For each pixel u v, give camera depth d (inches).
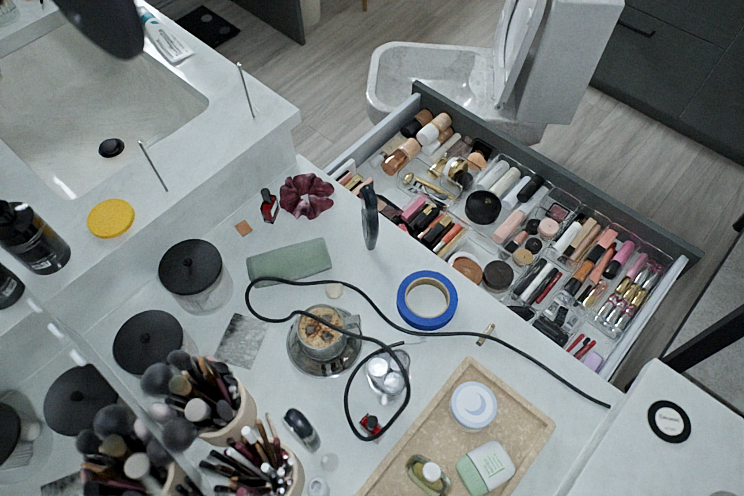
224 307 38.25
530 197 47.41
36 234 30.17
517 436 33.17
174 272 35.04
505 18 66.83
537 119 65.70
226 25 99.65
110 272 35.68
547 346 36.63
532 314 41.51
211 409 28.93
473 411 32.13
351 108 89.60
